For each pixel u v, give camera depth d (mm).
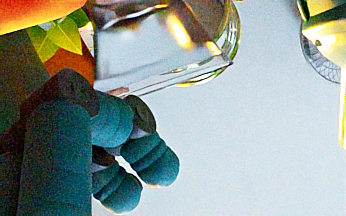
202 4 613
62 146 128
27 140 134
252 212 1776
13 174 139
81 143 132
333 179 1787
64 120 134
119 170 167
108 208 168
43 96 140
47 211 116
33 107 142
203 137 1761
